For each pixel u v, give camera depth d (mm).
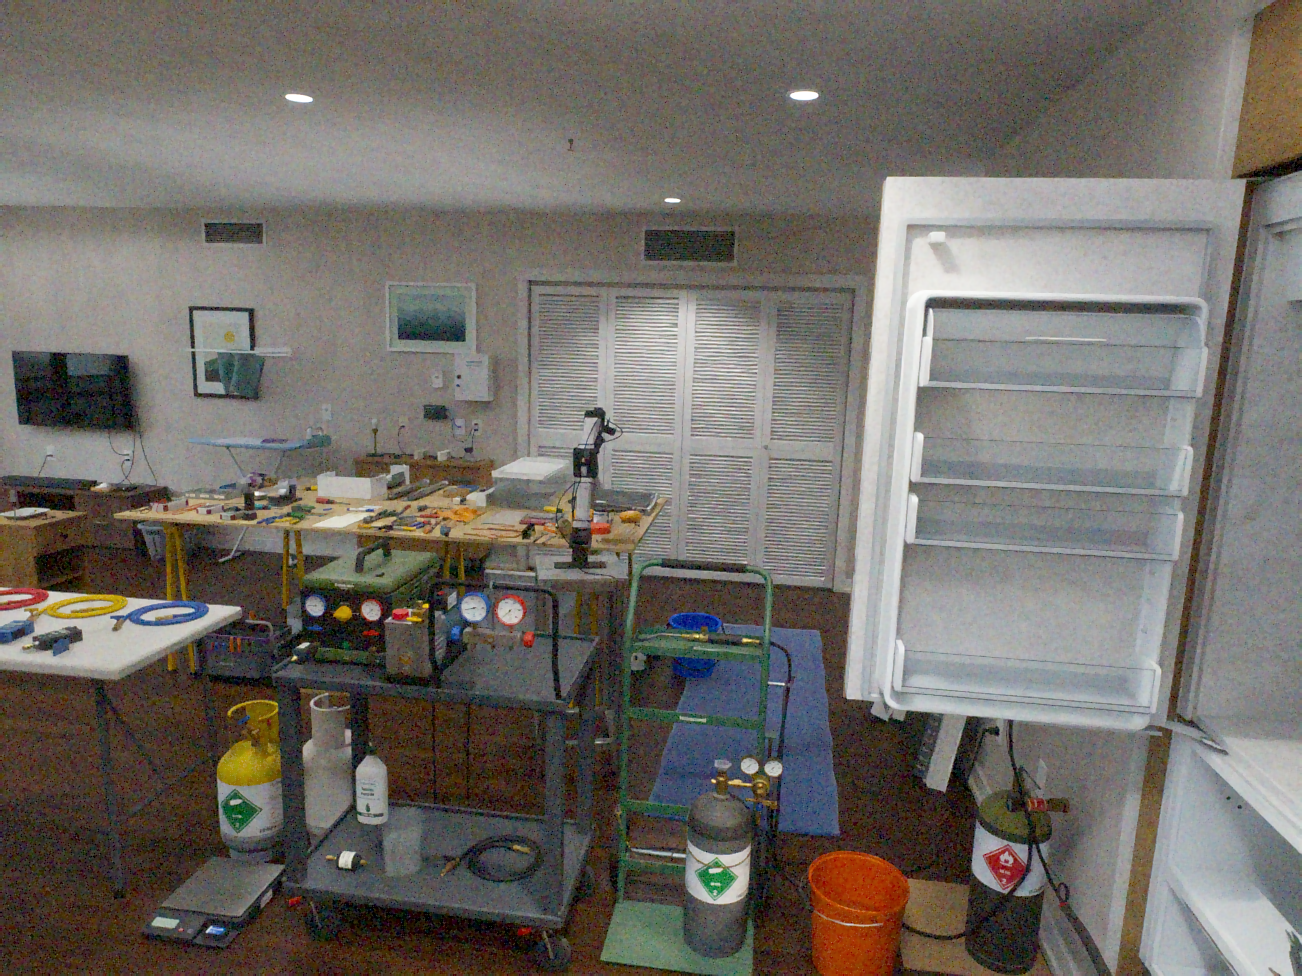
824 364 5758
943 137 3376
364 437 6269
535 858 2454
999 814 2315
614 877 2617
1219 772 1756
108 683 4051
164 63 2750
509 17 2251
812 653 4745
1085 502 1779
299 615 4747
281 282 6158
